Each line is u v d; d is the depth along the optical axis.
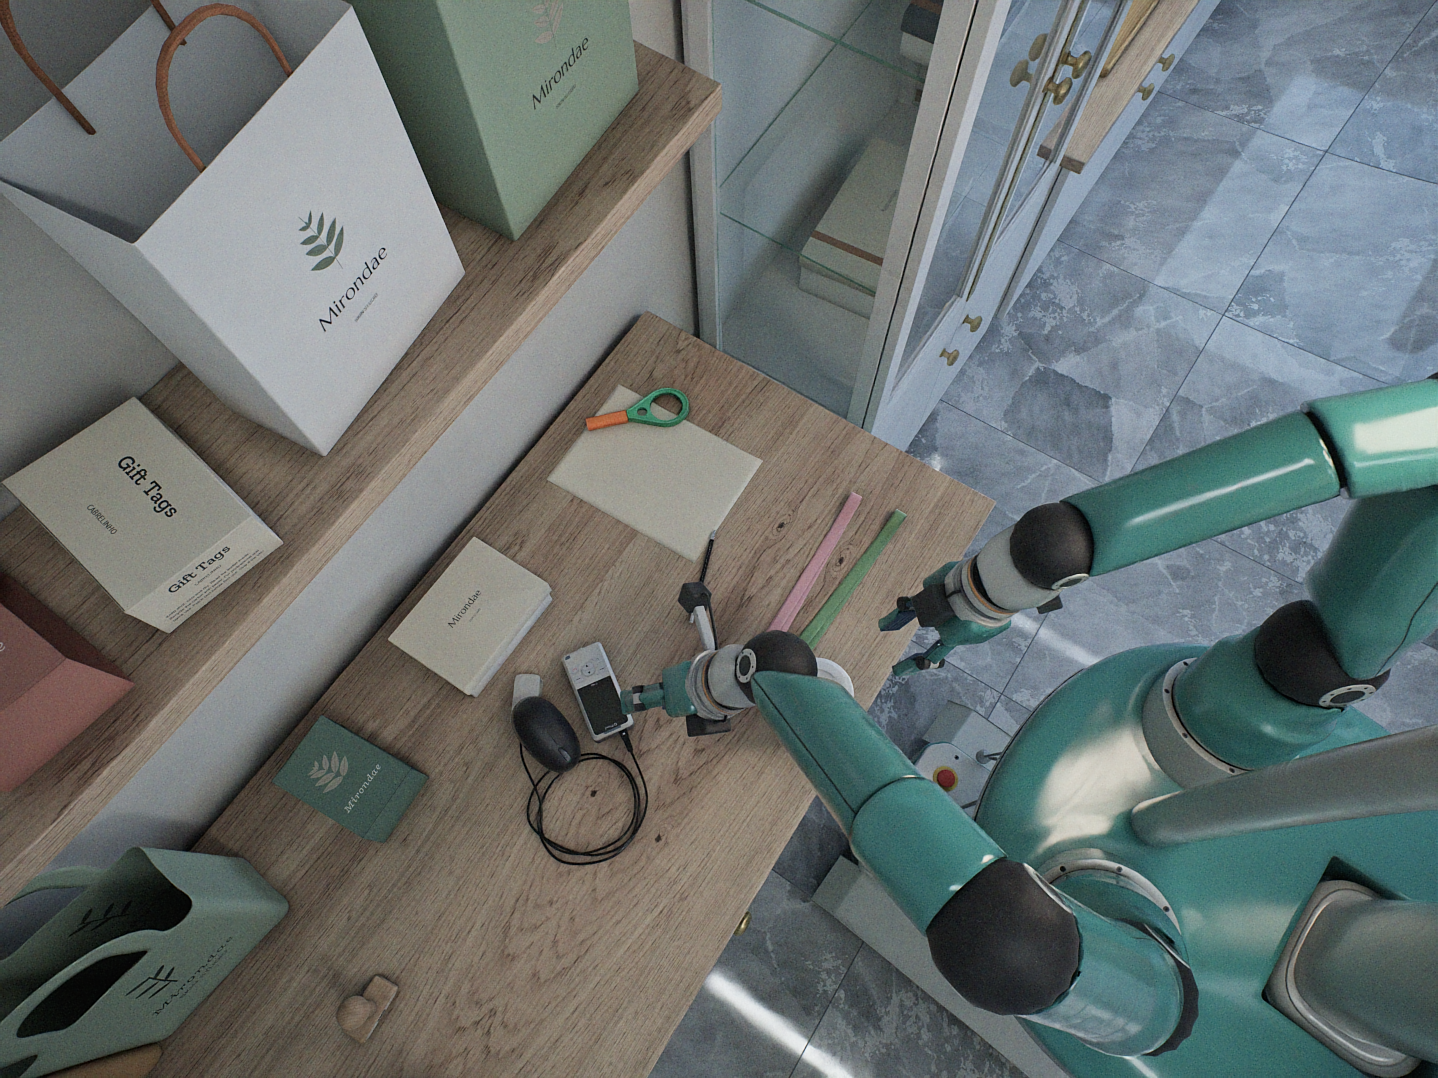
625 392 1.381
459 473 1.243
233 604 0.694
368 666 1.233
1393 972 0.904
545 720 1.144
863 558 1.277
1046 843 1.064
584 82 0.791
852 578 1.266
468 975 1.095
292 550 0.709
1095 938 0.637
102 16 0.612
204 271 0.560
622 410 1.370
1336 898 1.057
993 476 2.296
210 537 0.659
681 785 1.169
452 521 1.295
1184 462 0.728
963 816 0.641
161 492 0.672
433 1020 1.079
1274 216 2.563
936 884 0.608
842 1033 1.854
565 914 1.117
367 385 0.746
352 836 1.154
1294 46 2.768
